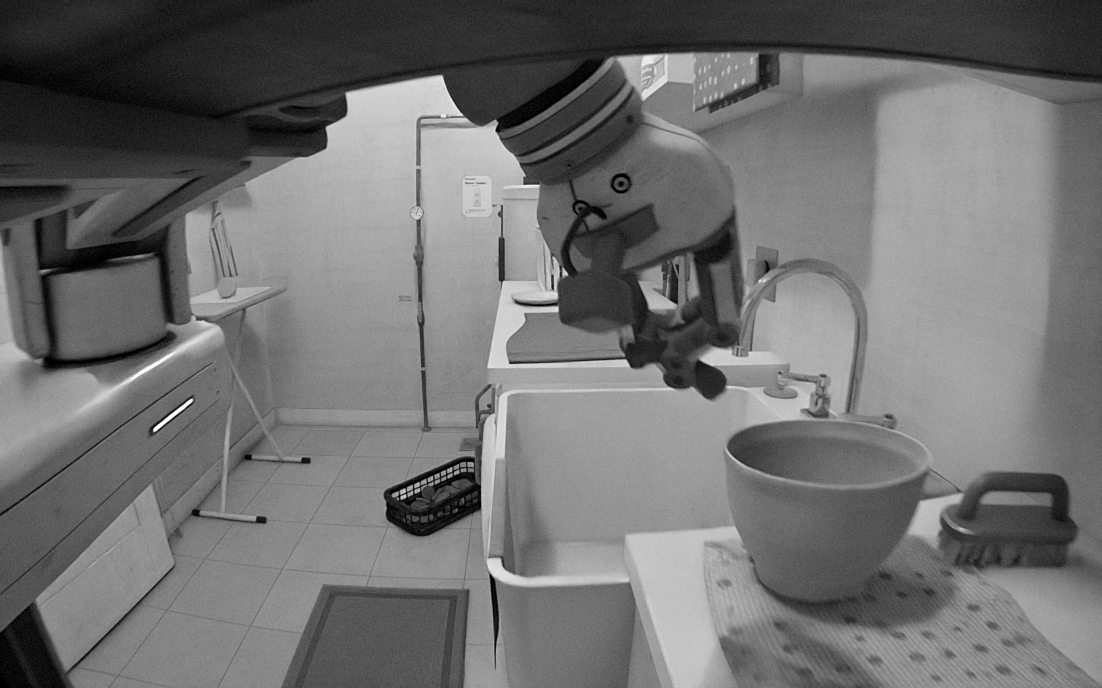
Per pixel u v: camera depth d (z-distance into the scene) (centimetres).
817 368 105.0
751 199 136.1
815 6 7.5
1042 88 39.8
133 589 142.9
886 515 32.8
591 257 25.2
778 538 35.8
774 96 108.5
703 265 24.8
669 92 113.4
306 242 293.2
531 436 109.4
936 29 8.0
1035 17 6.6
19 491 21.2
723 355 123.5
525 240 247.9
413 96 281.4
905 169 74.7
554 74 19.7
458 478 254.0
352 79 9.8
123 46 5.1
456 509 227.9
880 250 83.2
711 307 26.3
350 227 293.5
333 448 284.5
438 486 244.9
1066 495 37.0
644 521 114.0
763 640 34.8
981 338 60.0
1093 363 41.7
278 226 290.1
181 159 9.3
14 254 31.7
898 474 41.3
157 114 8.2
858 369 80.5
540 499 111.6
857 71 84.4
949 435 65.8
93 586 124.7
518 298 179.7
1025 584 35.5
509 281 235.5
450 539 208.8
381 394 314.1
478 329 310.2
